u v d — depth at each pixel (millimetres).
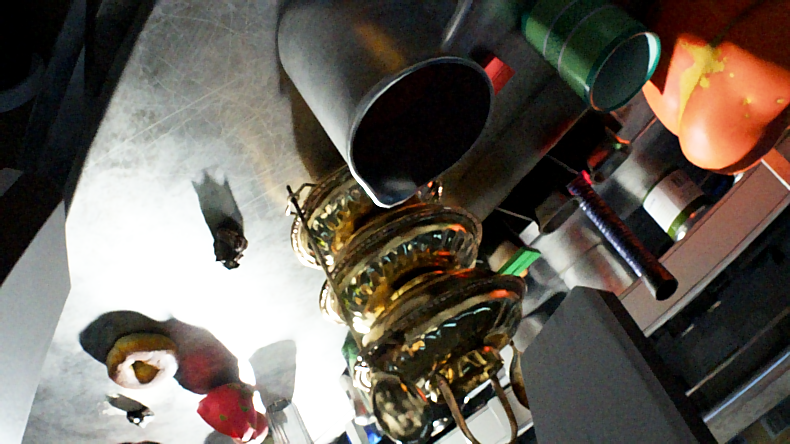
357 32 293
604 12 393
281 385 821
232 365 697
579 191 681
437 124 367
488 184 588
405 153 366
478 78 317
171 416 734
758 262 2334
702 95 451
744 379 2671
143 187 405
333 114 299
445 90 365
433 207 408
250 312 618
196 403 737
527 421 834
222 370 695
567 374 74
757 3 394
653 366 62
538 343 83
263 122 418
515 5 445
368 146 367
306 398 914
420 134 372
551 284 1070
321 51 306
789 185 600
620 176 832
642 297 738
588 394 68
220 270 532
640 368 61
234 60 362
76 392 572
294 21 332
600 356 68
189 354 625
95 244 422
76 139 699
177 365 587
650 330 721
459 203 612
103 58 529
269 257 555
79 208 386
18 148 1178
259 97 397
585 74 399
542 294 1090
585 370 70
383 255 399
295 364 784
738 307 2892
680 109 497
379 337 361
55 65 890
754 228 632
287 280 603
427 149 363
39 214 50
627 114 688
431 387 391
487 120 329
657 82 505
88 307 474
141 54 321
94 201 389
